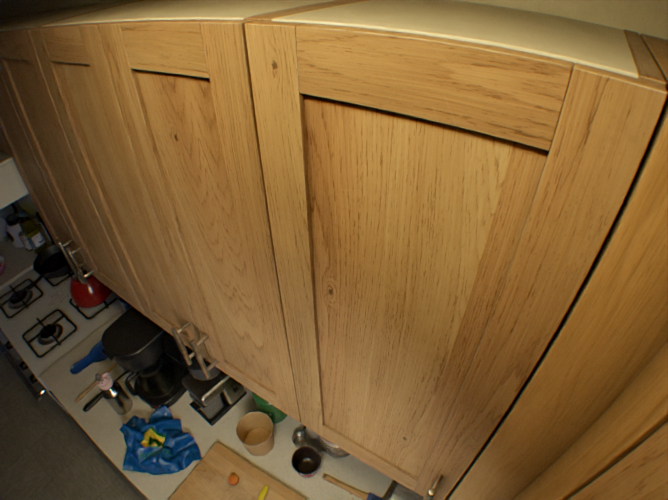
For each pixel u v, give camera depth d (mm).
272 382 784
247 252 535
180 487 1082
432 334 424
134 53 432
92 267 1128
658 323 254
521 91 233
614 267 255
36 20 717
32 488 1813
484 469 505
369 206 373
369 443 691
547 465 422
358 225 395
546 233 277
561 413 363
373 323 474
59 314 1672
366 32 269
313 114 348
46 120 738
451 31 268
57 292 1784
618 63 219
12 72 723
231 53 350
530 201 278
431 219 340
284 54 319
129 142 557
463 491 579
